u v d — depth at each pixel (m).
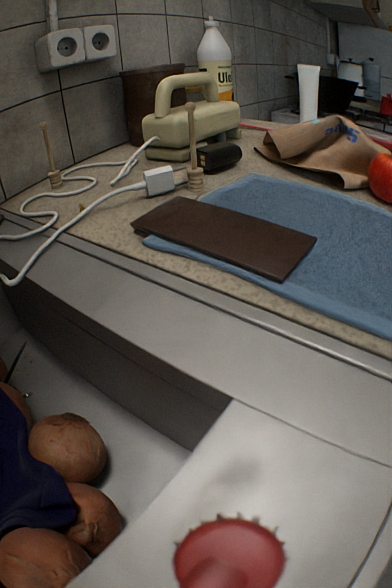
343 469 0.138
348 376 0.182
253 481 0.141
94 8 0.385
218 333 0.218
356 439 0.150
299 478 0.139
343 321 0.209
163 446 0.304
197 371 0.196
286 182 0.381
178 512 0.131
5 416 0.261
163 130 0.442
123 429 0.320
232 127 0.537
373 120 1.026
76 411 0.337
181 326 0.225
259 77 0.926
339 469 0.139
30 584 0.106
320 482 0.135
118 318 0.235
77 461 0.234
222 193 0.362
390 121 1.049
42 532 0.148
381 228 0.294
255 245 0.266
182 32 0.583
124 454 0.297
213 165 0.412
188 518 0.128
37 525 0.154
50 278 0.280
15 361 0.350
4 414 0.262
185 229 0.292
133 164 0.479
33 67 0.371
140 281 0.266
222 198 0.353
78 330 0.274
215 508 0.132
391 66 1.340
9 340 0.425
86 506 0.200
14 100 0.378
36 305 0.319
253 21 0.766
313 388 0.179
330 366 0.190
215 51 0.573
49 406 0.341
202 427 0.237
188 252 0.274
